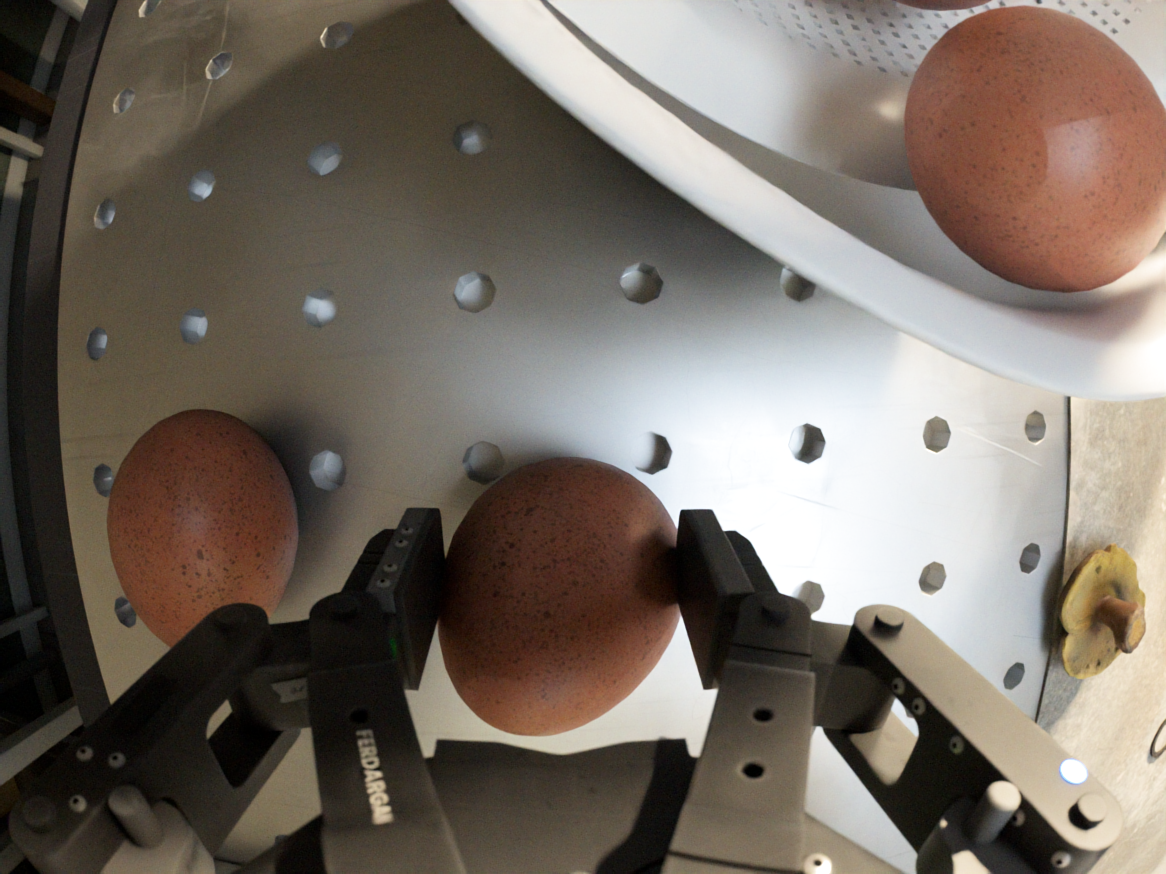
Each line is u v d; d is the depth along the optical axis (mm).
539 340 180
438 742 67
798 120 109
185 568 122
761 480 186
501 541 124
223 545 128
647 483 184
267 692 82
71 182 169
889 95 116
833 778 194
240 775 74
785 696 67
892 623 86
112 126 166
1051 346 73
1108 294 102
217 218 172
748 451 185
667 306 181
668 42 93
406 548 111
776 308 183
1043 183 64
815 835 53
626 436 183
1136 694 201
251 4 167
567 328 180
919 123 80
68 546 178
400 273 177
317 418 178
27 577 1034
